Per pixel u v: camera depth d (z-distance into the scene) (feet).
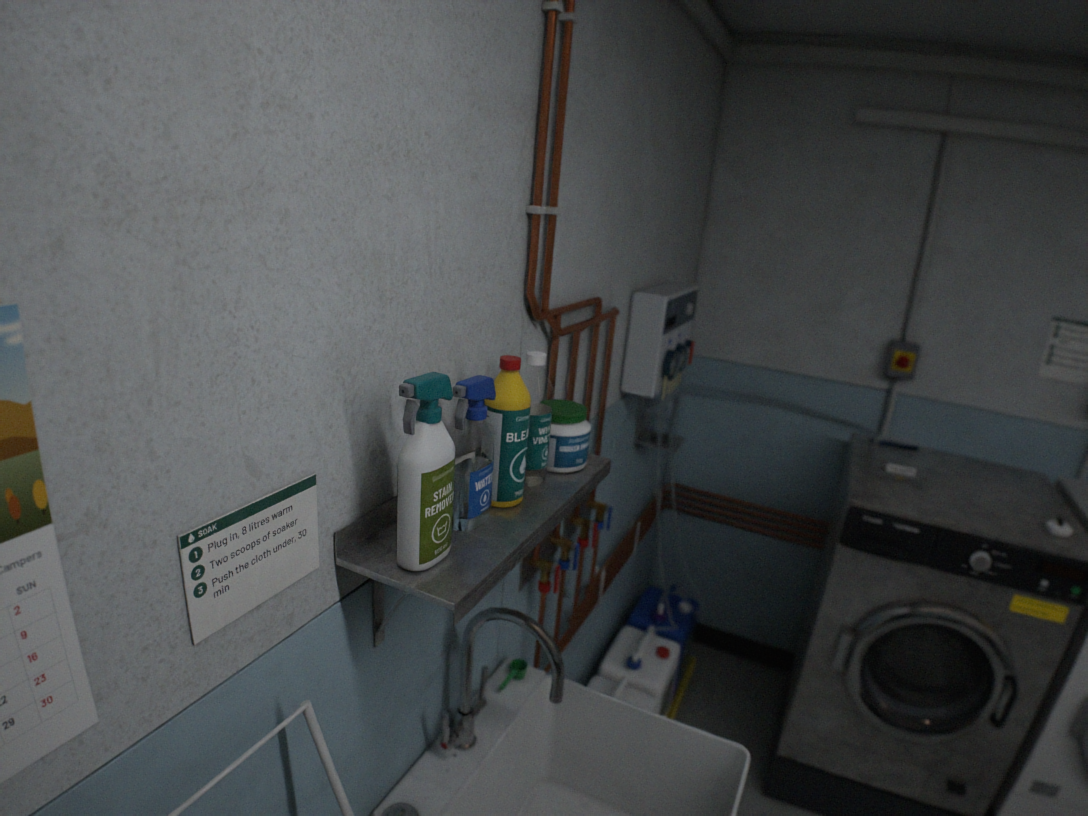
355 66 2.406
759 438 8.691
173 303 1.939
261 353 2.303
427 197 2.997
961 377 7.449
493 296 3.751
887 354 7.758
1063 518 5.747
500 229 3.667
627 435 7.075
